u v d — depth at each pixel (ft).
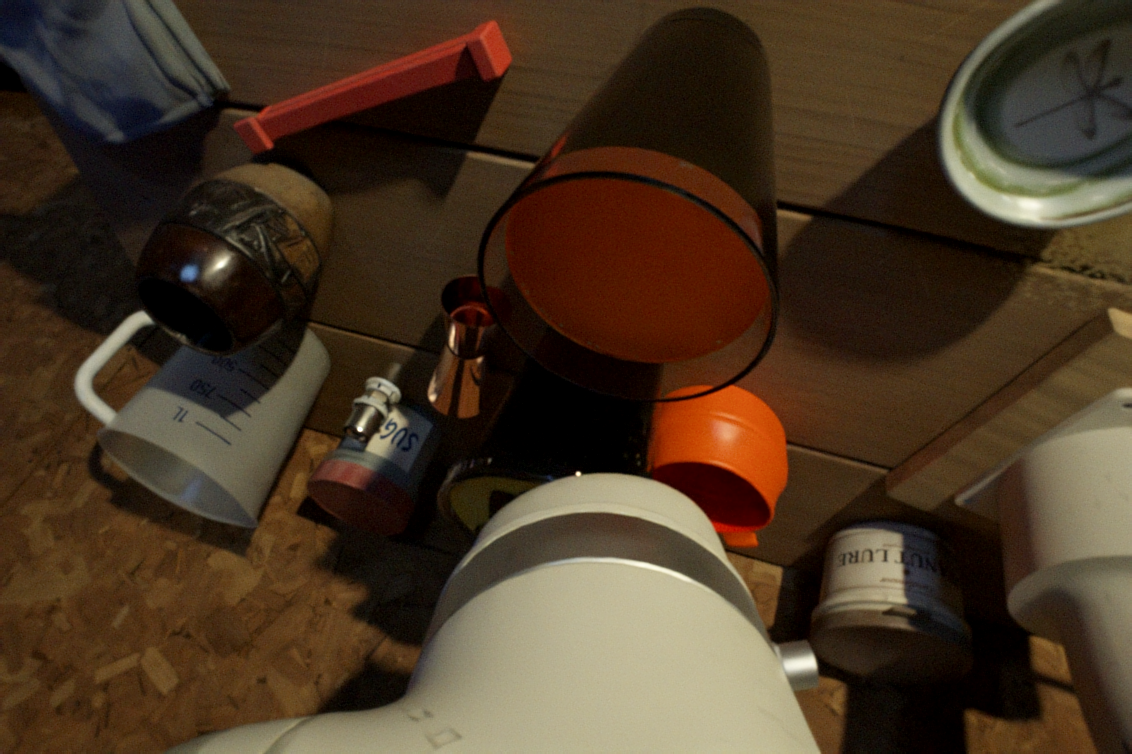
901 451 1.365
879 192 0.955
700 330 0.683
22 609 1.810
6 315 2.553
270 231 1.149
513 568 0.404
